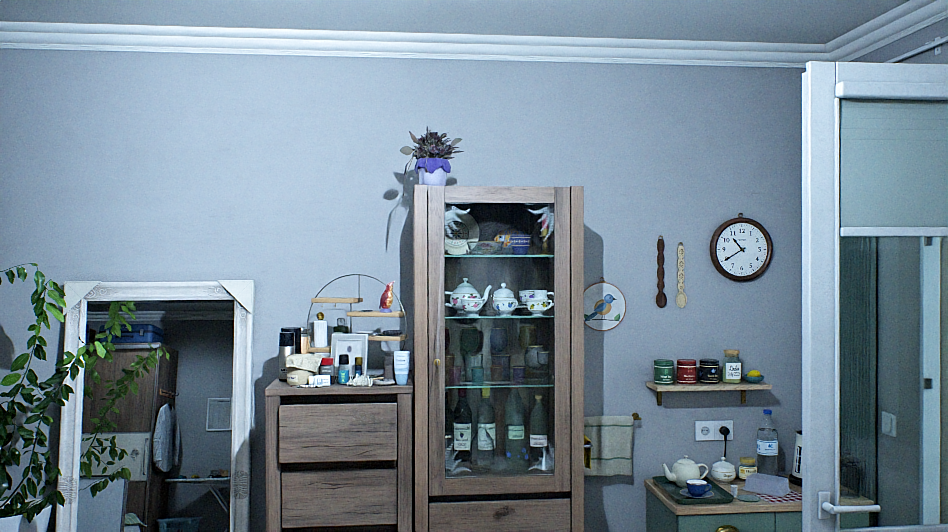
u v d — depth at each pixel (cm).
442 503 282.0
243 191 331.6
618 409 348.6
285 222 333.4
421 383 280.5
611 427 340.5
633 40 339.6
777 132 355.3
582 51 341.4
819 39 341.0
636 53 343.9
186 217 329.3
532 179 344.1
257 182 332.1
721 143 352.7
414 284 280.5
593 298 346.1
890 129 212.7
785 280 356.2
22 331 322.9
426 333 280.6
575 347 286.1
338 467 284.9
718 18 311.3
